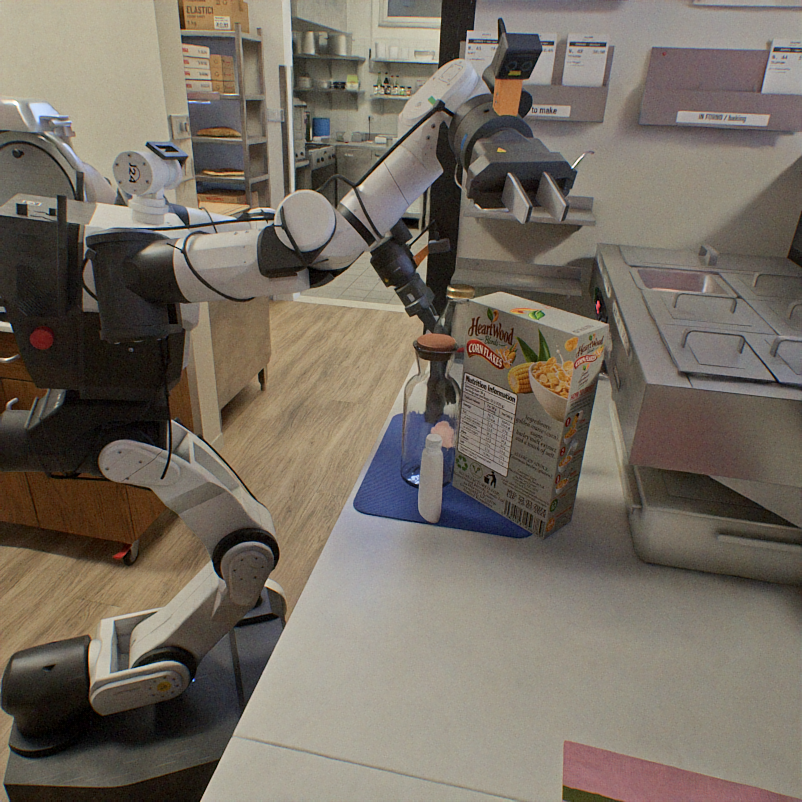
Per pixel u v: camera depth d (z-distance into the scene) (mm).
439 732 641
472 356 921
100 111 2165
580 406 848
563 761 617
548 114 1311
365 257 6149
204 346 2584
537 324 819
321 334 4198
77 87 2146
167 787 1349
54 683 1338
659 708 676
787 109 1223
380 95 7200
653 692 694
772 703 687
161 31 2039
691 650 749
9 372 1845
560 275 1466
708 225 1363
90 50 2085
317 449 2868
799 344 836
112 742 1389
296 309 4646
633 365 811
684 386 716
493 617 784
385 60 7018
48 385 1055
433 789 588
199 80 2462
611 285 1097
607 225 1405
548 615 791
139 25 2020
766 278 1150
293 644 735
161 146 1035
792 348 822
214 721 1444
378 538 914
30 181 1765
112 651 1421
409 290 1344
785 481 736
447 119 800
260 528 1353
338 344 4046
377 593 814
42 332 976
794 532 816
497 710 666
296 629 755
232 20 3770
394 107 7485
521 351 851
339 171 7262
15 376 1847
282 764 605
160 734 1410
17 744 1356
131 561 2126
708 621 792
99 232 839
